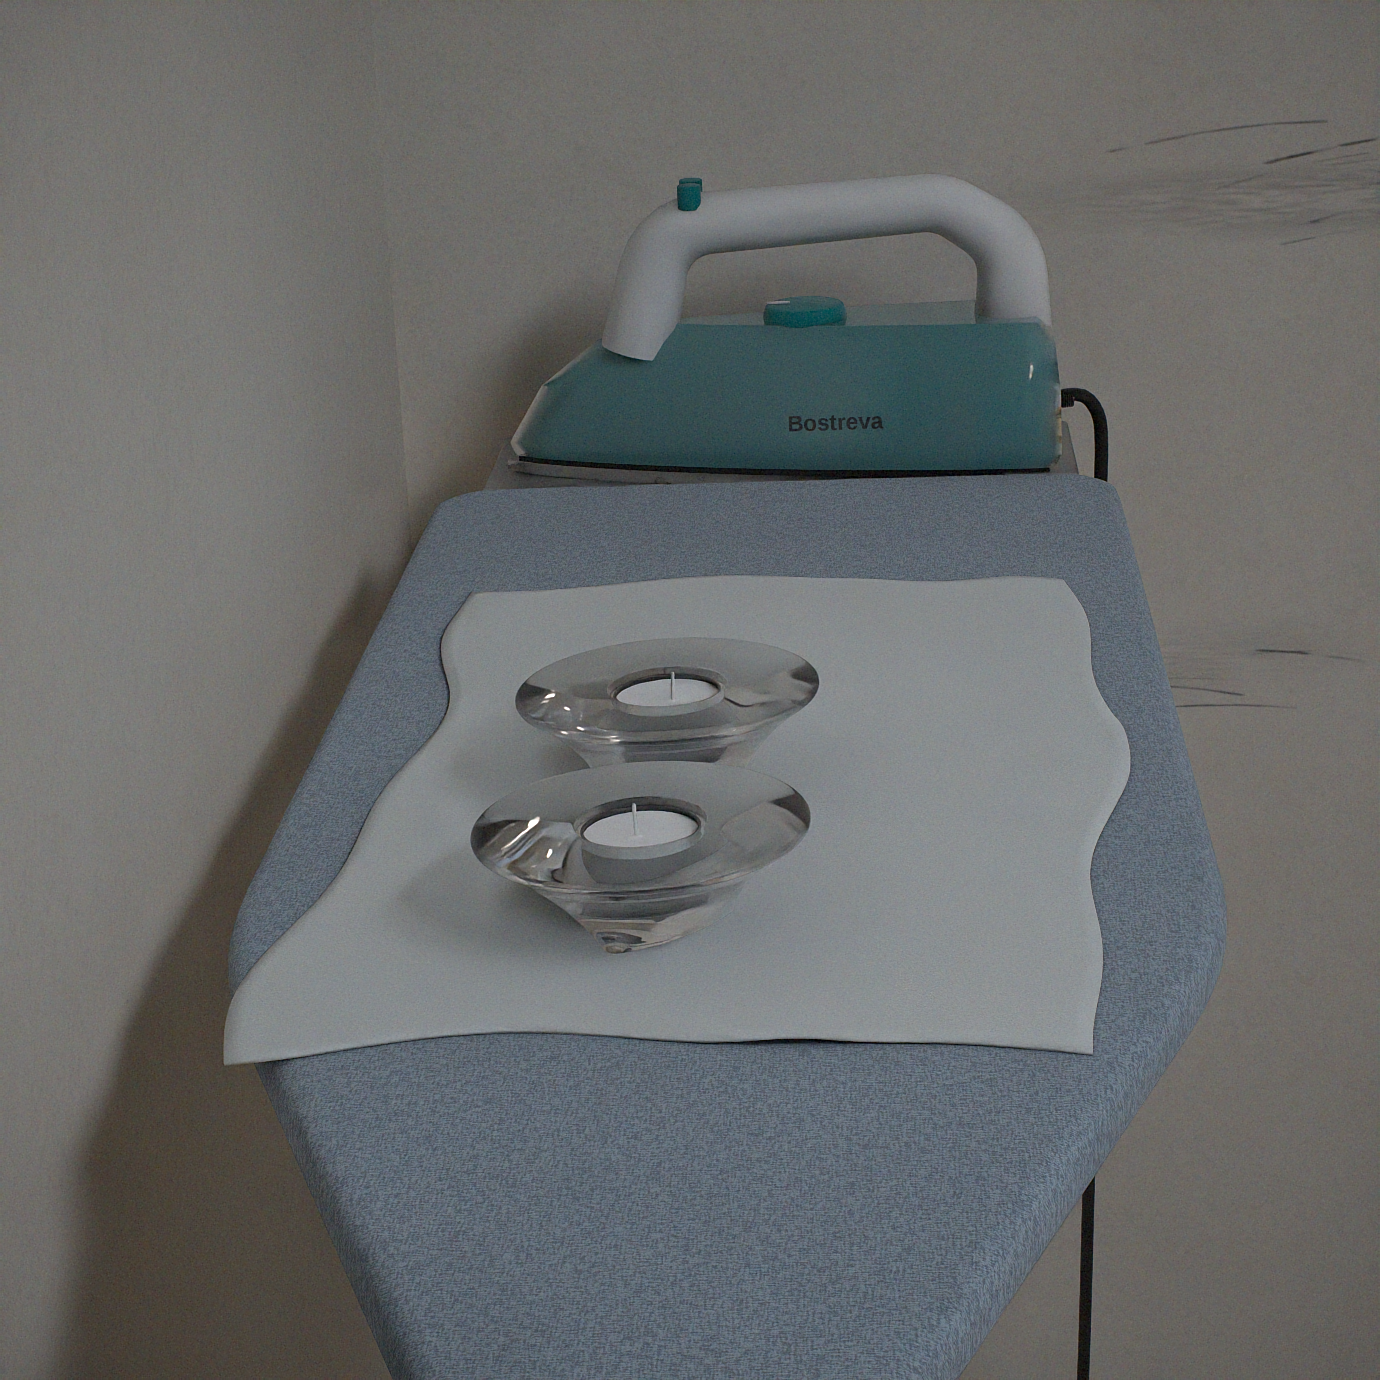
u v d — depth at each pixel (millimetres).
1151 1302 1864
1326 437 1687
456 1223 828
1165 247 1658
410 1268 806
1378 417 1681
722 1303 782
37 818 978
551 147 1658
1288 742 1744
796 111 1645
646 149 1656
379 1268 809
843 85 1639
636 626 1306
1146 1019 929
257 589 1319
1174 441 1692
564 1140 870
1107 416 1689
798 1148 859
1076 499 1463
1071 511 1444
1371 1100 1813
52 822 995
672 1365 756
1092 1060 903
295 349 1415
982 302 1558
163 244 1165
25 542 972
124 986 1081
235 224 1293
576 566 1396
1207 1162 1832
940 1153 853
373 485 1614
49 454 1002
